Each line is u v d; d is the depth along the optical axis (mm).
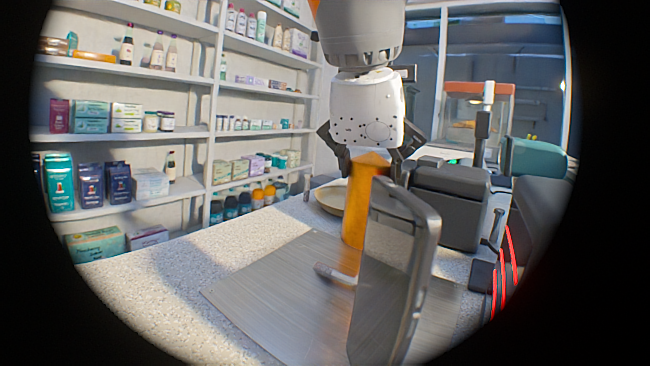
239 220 414
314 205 514
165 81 1521
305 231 400
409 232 121
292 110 2596
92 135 972
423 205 121
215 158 1884
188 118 1642
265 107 2269
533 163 238
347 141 344
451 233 361
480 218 338
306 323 211
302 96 2190
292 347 182
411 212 122
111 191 1067
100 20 1177
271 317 215
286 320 213
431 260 108
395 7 242
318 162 2611
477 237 338
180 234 1614
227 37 1553
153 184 1232
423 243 110
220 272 275
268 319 212
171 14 1208
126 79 1329
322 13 259
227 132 1574
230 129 1621
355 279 259
